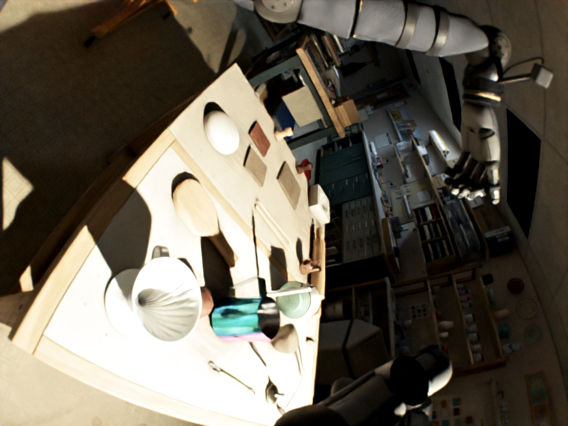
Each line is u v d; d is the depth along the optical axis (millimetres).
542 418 1197
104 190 966
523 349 1699
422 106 5164
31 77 887
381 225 2844
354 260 2692
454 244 2701
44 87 948
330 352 1688
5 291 666
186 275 378
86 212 875
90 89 1187
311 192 1193
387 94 6319
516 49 1266
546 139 1313
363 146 4165
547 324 1685
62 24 1044
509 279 2197
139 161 454
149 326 314
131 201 418
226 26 2891
